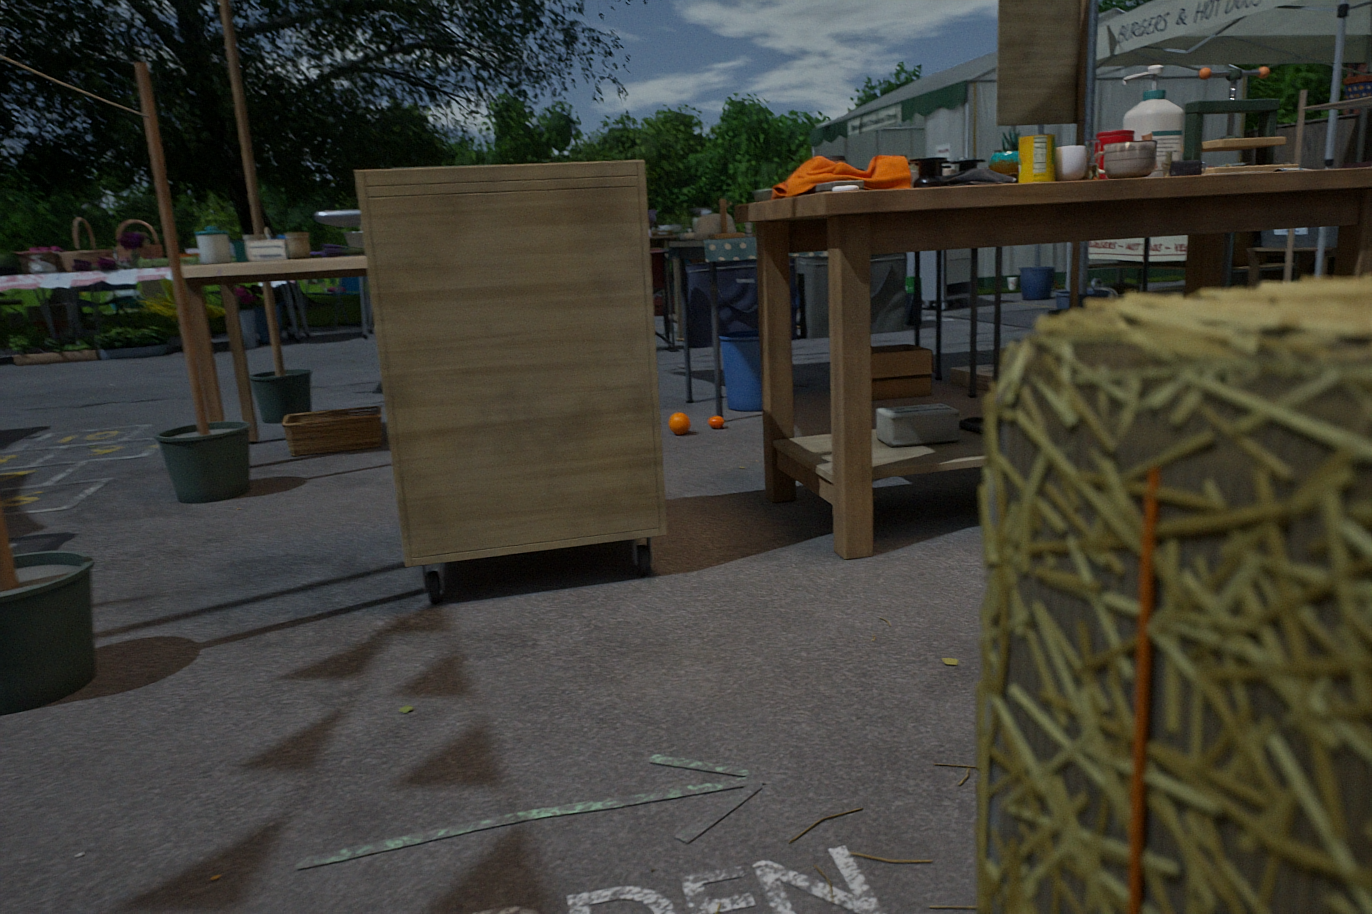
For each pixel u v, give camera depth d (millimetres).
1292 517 257
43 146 10548
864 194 1954
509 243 1877
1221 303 321
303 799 1325
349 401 4879
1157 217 2175
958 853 1138
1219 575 281
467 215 1848
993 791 409
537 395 1951
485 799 1302
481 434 1941
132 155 11157
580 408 1978
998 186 2020
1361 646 243
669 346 6356
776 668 1644
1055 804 363
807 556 2199
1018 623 373
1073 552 337
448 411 1916
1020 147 2104
